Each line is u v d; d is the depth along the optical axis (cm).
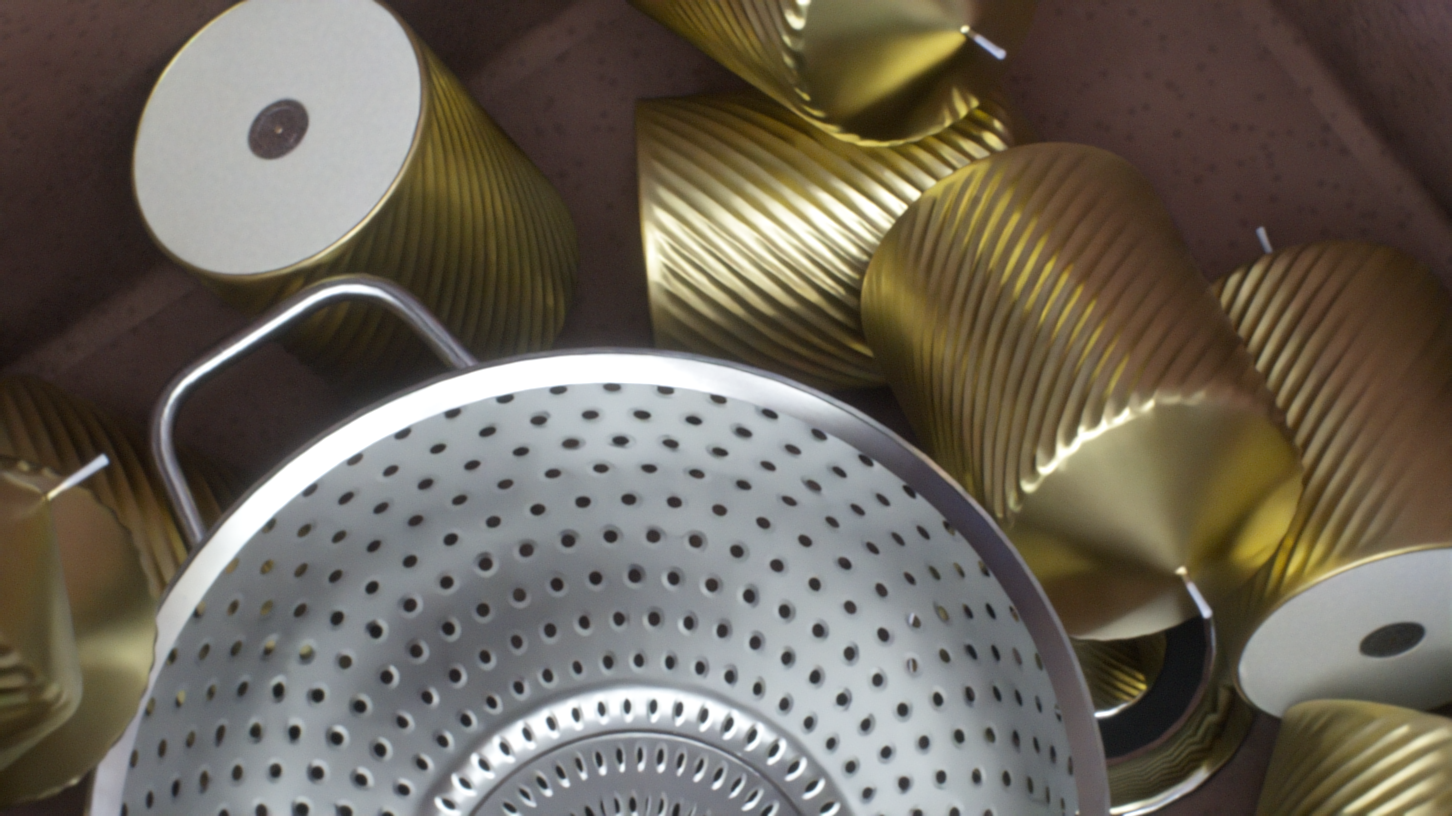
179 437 90.2
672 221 83.8
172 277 91.3
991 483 77.2
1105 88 91.7
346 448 78.5
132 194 87.4
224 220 80.7
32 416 84.0
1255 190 90.6
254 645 80.4
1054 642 76.3
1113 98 91.6
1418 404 81.0
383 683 83.6
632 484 82.2
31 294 88.4
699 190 83.9
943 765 82.1
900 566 80.5
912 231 81.1
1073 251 78.9
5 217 84.8
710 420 79.5
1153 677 86.7
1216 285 83.7
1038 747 86.6
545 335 85.8
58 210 85.9
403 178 79.5
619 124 92.1
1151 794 86.0
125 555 74.7
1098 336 77.0
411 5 87.9
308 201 80.1
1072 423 75.9
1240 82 91.5
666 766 85.1
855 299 84.1
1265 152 90.9
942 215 80.8
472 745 85.2
